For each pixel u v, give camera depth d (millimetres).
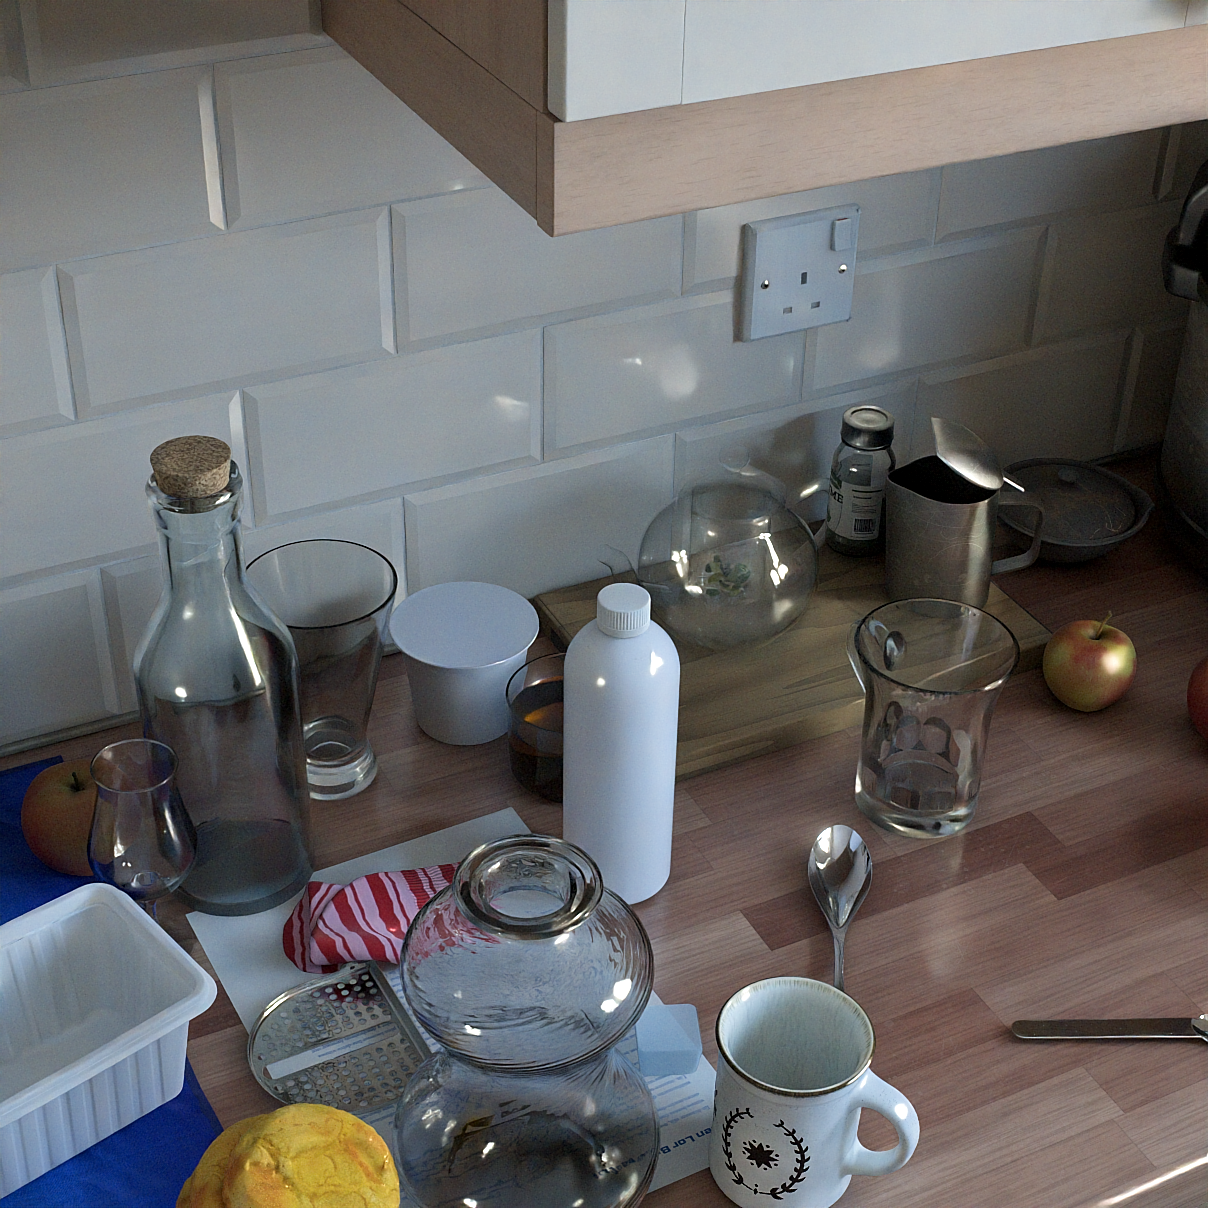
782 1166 950
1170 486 1460
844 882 1178
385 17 1015
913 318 1421
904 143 949
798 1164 949
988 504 1329
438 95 973
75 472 1185
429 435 1286
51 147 1075
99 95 1072
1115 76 986
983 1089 1049
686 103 873
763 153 915
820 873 1180
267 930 1138
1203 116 1027
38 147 1072
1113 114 998
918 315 1421
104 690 1275
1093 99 987
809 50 887
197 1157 1001
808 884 1179
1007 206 1406
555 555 1386
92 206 1103
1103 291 1493
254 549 1271
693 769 1255
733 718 1275
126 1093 996
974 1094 1047
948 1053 1070
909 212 1368
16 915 1142
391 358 1245
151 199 1117
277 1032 1073
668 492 1405
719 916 1155
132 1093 1002
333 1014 1084
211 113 1108
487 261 1237
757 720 1274
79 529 1206
